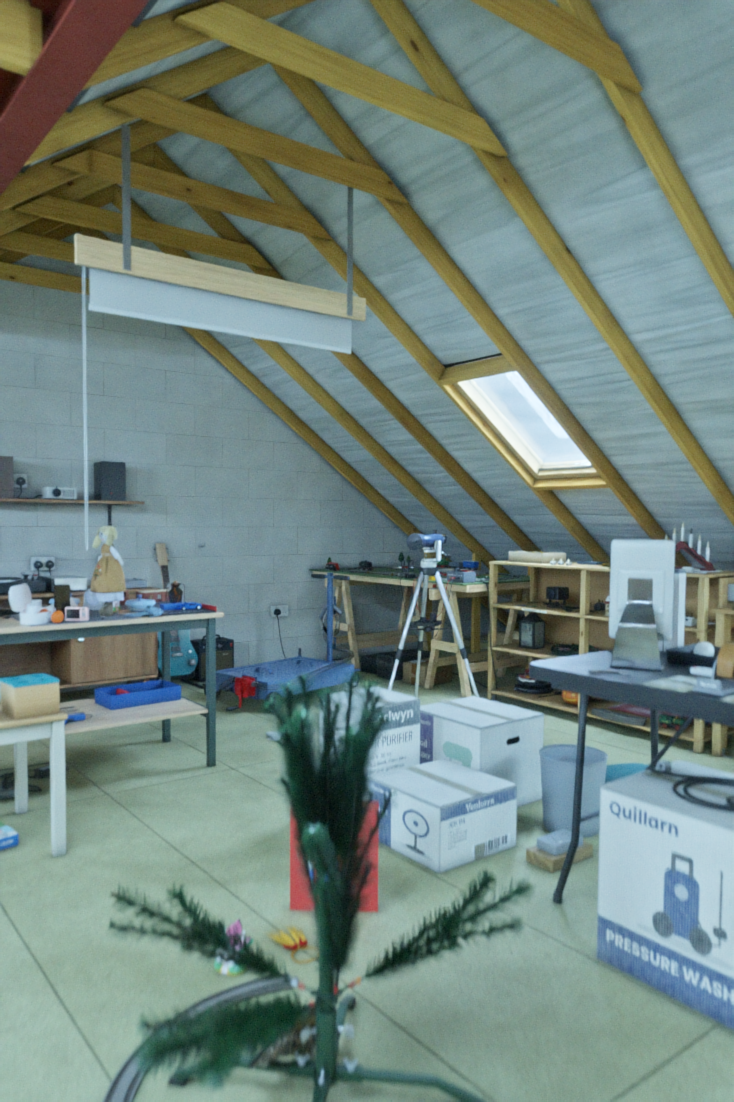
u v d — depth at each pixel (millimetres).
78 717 3525
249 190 4085
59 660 5166
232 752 4025
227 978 2042
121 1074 1677
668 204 3000
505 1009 1921
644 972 2032
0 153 2524
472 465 5479
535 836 2981
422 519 6705
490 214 3457
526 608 4963
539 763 3357
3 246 4220
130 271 2884
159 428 5706
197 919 1712
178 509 5826
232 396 6047
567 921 2348
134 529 5630
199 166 4111
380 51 3020
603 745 4206
